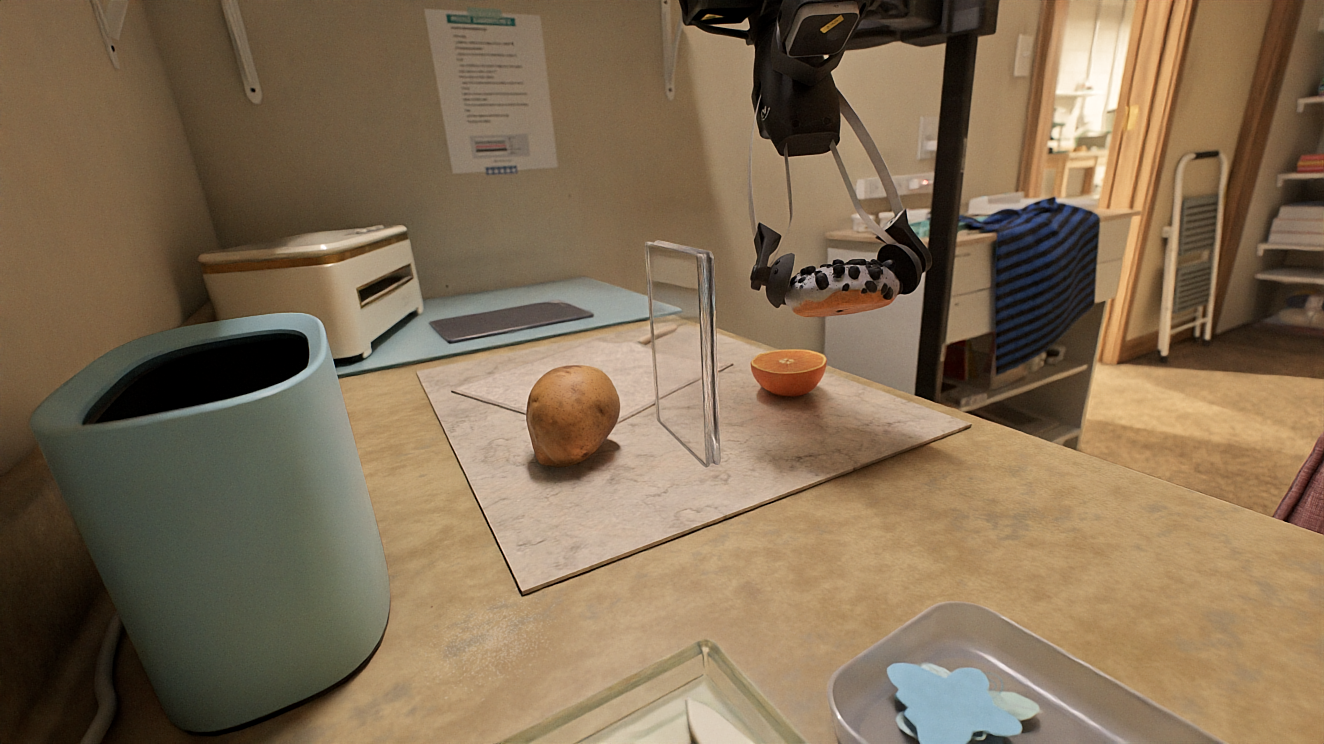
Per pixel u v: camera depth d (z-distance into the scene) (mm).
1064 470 404
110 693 261
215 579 228
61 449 201
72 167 490
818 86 452
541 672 268
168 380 342
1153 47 2230
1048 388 1921
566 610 305
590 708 248
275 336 383
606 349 742
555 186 1241
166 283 663
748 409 535
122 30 732
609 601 310
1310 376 2331
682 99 1321
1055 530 342
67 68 530
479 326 885
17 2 463
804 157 1522
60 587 299
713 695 250
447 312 1032
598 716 244
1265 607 276
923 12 816
